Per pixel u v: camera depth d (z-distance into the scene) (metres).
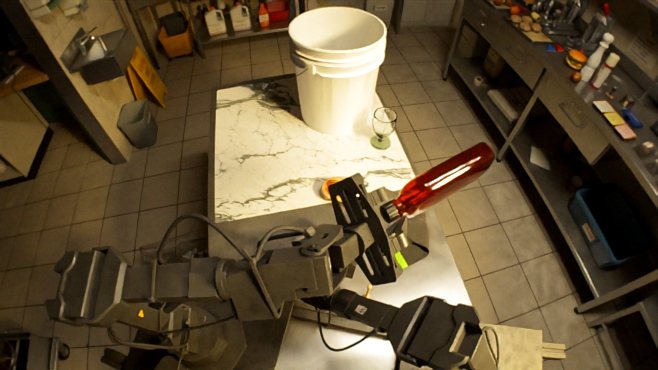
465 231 1.905
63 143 2.395
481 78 2.335
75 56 1.592
